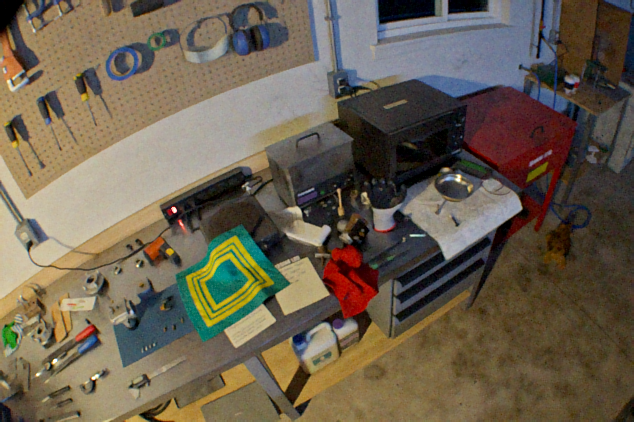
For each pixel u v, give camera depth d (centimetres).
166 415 147.6
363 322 177.9
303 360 148.7
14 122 74.5
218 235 115.8
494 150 149.6
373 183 105.4
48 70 73.6
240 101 127.6
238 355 95.0
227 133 133.3
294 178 120.5
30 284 110.1
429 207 127.1
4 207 88.4
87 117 93.3
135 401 85.0
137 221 130.1
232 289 110.1
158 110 108.8
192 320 102.6
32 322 103.5
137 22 83.9
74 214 112.1
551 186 203.1
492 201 126.6
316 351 148.9
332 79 138.1
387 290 135.9
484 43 173.1
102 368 90.4
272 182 144.3
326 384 157.4
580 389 154.5
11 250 98.6
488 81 195.4
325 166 124.6
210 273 114.2
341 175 131.1
